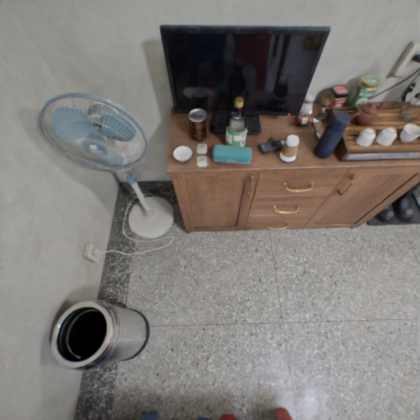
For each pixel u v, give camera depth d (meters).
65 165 1.103
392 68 1.047
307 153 1.018
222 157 0.964
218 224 1.507
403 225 1.673
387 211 1.659
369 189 1.183
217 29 0.764
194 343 1.341
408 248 1.593
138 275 1.524
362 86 1.016
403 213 1.661
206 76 0.902
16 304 0.808
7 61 0.799
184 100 0.999
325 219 1.482
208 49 0.817
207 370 1.280
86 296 1.252
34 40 0.913
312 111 1.140
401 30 0.916
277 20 0.876
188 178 1.048
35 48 0.931
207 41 0.795
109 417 1.189
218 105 1.013
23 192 0.852
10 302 0.784
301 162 0.995
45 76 0.984
